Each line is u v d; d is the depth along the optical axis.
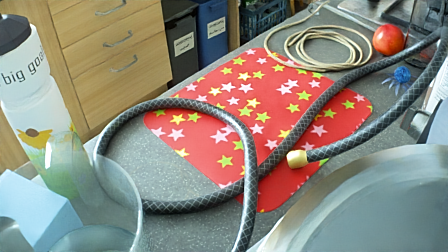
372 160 0.183
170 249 0.346
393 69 0.548
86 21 1.346
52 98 0.324
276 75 0.544
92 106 1.555
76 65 1.403
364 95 0.503
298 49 0.590
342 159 0.419
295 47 0.603
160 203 0.371
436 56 0.355
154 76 1.754
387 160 0.180
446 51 0.358
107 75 1.543
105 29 1.430
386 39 0.546
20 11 1.120
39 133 0.325
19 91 0.291
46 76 0.313
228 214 0.374
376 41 0.562
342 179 0.174
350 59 0.564
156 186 0.405
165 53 1.739
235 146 0.443
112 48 1.499
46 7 1.191
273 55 0.576
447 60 0.390
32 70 0.292
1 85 0.282
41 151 0.339
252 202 0.354
